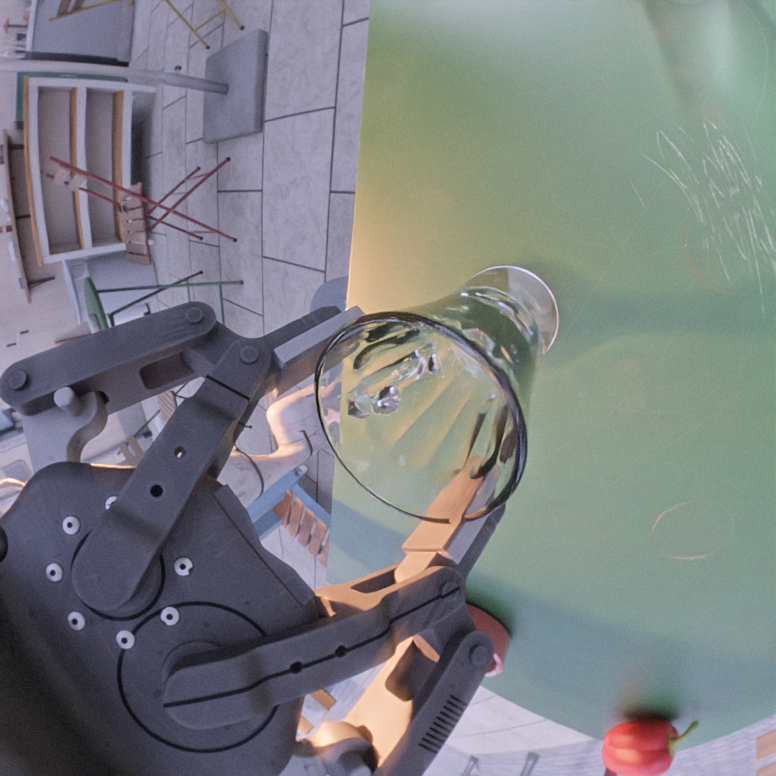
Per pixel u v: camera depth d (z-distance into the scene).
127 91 1.577
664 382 0.120
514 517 0.198
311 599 0.056
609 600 0.157
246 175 1.342
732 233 0.084
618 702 0.153
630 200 0.112
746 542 0.090
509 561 0.209
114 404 0.077
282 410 0.503
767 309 0.079
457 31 0.131
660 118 0.090
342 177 1.027
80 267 1.962
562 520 0.174
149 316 0.076
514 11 0.110
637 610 0.142
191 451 0.058
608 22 0.086
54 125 1.485
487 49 0.127
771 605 0.069
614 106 0.102
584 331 0.143
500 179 0.149
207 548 0.054
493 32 0.121
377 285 0.220
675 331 0.112
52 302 2.459
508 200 0.150
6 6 1.093
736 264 0.086
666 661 0.123
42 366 0.058
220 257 1.671
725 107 0.068
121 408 0.081
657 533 0.131
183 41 1.392
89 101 1.583
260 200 1.329
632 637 0.145
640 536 0.139
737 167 0.074
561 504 0.172
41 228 1.567
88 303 1.287
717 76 0.065
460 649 0.054
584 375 0.148
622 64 0.091
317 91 0.973
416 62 0.152
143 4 1.619
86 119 1.635
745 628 0.080
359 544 0.337
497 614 0.231
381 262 0.213
